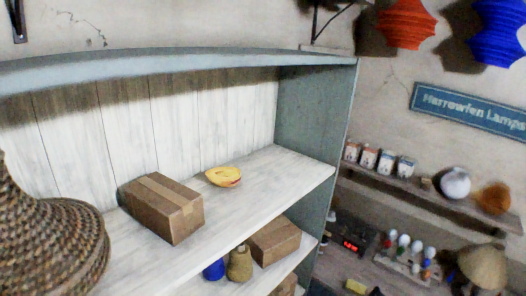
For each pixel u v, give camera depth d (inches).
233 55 13.24
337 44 45.09
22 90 6.68
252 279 31.14
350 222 59.00
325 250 54.19
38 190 16.22
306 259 41.77
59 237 11.80
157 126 22.80
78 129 17.41
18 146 14.34
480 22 34.80
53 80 7.36
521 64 32.30
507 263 41.23
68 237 12.22
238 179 25.71
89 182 19.35
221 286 29.84
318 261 51.22
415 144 49.61
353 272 48.78
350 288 44.05
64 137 16.76
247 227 21.18
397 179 49.81
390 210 57.68
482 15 28.83
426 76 44.26
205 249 18.57
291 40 34.23
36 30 13.18
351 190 63.56
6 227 9.89
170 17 20.28
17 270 9.54
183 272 16.45
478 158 41.70
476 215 39.11
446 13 38.13
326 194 35.00
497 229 41.60
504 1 24.60
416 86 45.61
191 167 27.75
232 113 29.86
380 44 48.23
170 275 16.10
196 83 24.50
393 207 56.95
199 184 26.84
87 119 17.72
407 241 51.31
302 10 33.77
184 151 26.25
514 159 37.07
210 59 12.20
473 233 45.43
